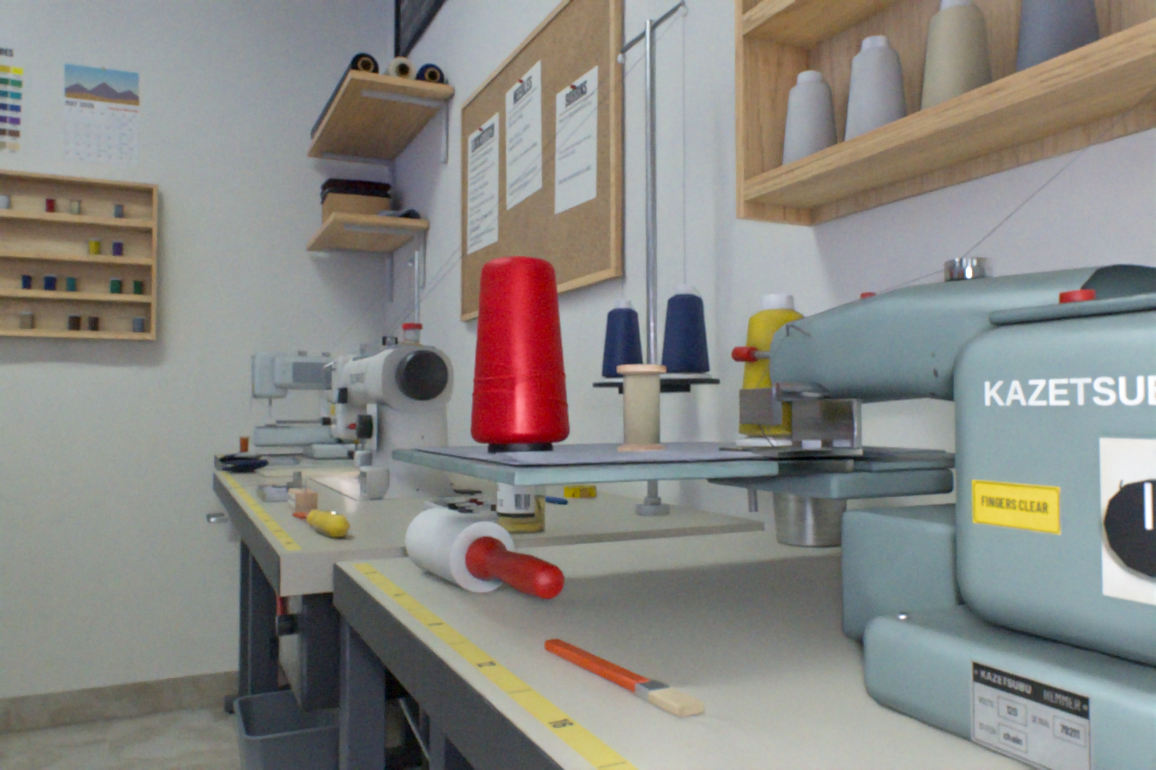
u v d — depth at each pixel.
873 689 0.393
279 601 1.053
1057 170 0.723
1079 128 0.693
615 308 1.201
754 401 0.567
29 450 2.493
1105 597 0.317
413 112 2.388
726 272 1.149
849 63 0.929
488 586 0.647
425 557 0.681
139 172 2.634
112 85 2.605
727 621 0.554
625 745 0.350
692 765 0.330
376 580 0.688
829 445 0.558
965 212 0.806
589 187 1.488
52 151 2.540
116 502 2.582
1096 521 0.320
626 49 1.206
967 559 0.373
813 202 0.947
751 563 0.763
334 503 1.257
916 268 0.858
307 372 2.368
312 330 2.833
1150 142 0.655
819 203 0.952
